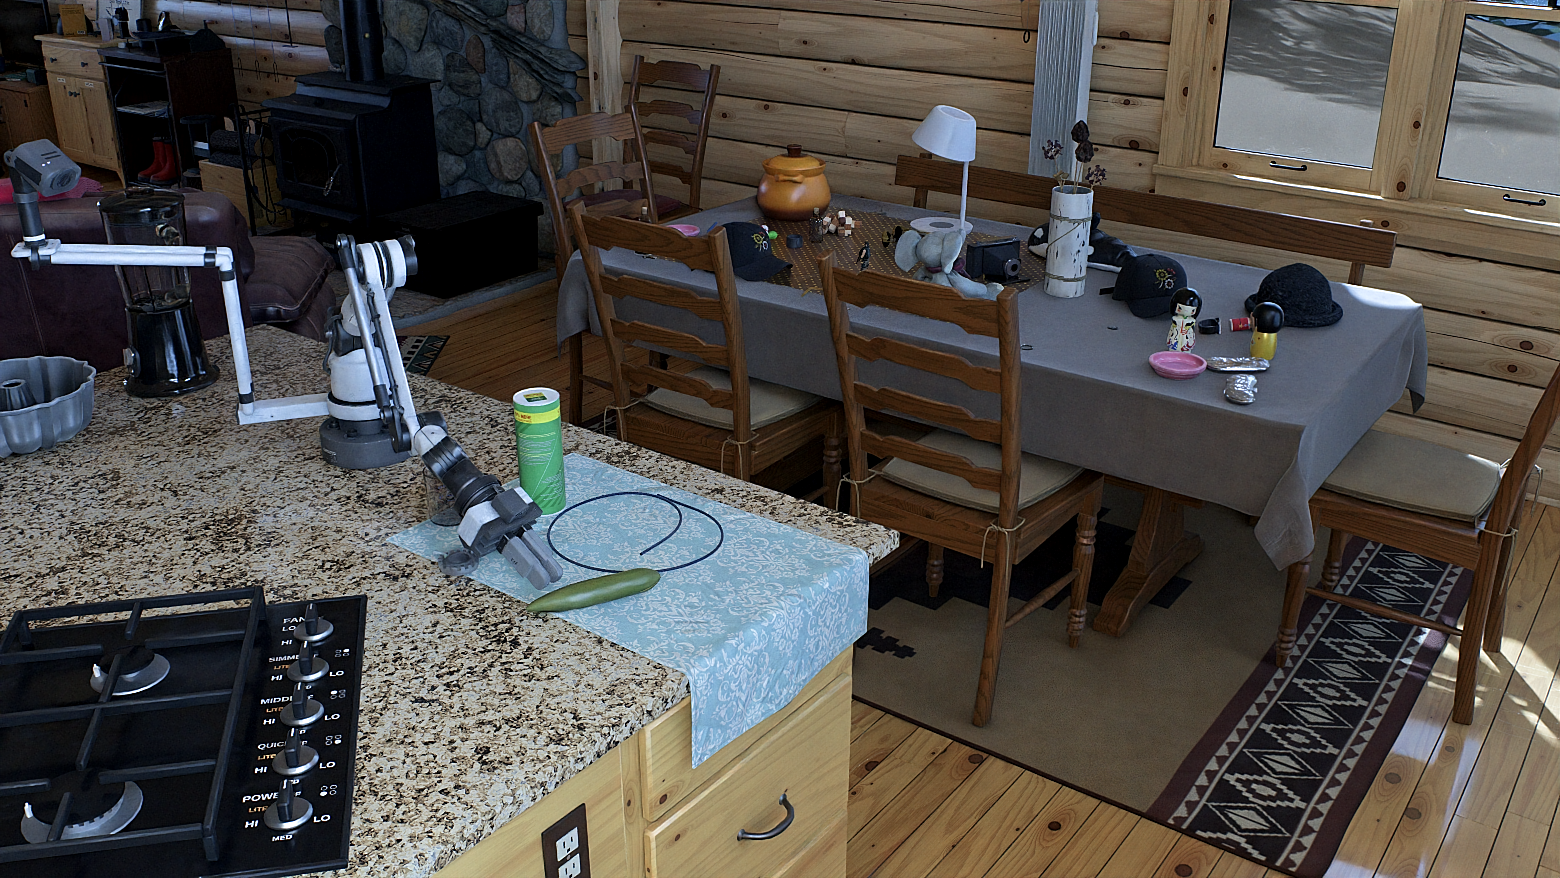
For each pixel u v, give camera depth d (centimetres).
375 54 599.1
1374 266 418.5
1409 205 402.6
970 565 372.7
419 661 162.7
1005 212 491.0
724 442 327.1
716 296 349.8
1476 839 268.0
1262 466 274.8
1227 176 433.8
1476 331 406.6
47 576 180.9
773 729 187.1
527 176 625.1
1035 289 354.6
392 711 153.1
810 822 200.1
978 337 319.1
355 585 179.5
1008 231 408.6
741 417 324.0
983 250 361.3
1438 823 272.8
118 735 146.8
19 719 142.7
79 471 212.1
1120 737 299.8
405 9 635.0
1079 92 445.1
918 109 499.5
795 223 416.1
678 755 167.0
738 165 558.0
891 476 310.0
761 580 181.2
